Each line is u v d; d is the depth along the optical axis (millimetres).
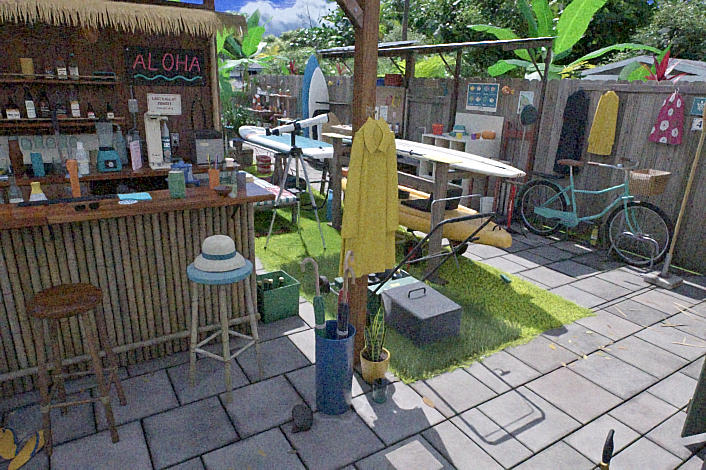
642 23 40756
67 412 2422
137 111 4263
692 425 2330
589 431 2417
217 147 4275
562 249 5134
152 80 4280
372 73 2376
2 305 2394
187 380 2719
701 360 3091
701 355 3149
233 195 2659
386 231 2653
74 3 3192
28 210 2246
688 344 3277
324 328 2397
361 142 2361
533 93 5823
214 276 2353
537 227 5914
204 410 2478
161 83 4327
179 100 4464
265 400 2571
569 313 3667
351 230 2482
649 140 4681
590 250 5131
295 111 11527
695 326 3538
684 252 4636
